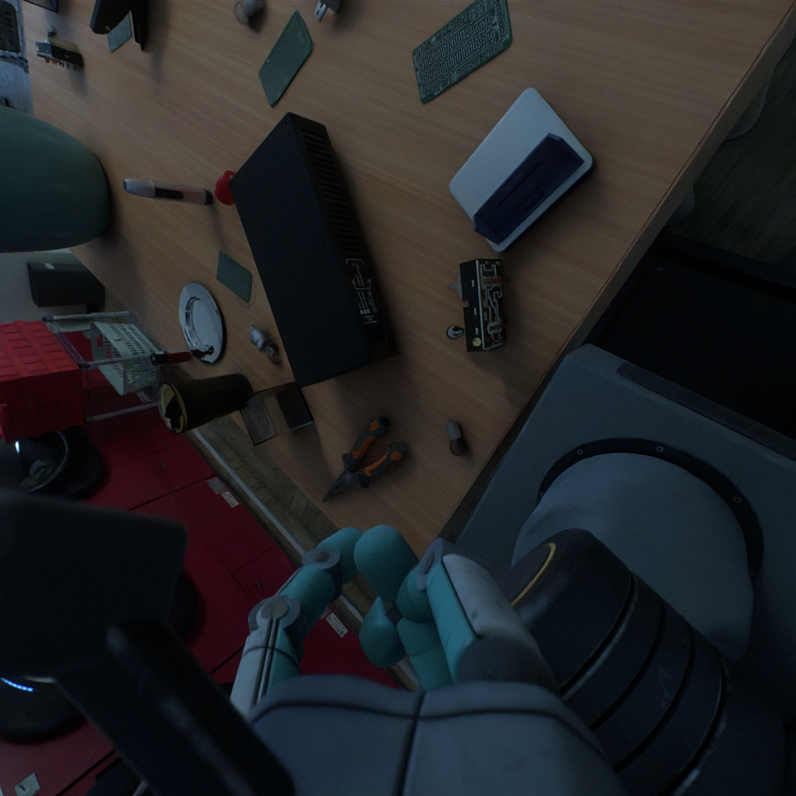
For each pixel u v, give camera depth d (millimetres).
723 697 177
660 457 324
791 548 288
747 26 284
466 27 391
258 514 2267
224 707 55
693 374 769
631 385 327
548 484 387
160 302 924
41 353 1962
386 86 459
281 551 2151
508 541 432
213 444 2441
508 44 373
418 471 573
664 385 348
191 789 51
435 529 580
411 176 467
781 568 295
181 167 742
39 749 1303
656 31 312
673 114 318
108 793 1230
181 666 52
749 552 303
